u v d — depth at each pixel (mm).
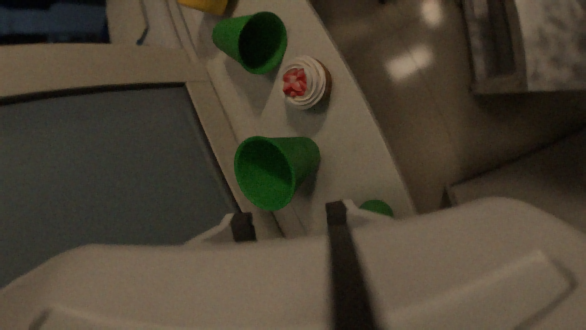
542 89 247
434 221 66
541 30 221
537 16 218
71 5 1598
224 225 104
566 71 212
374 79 862
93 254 62
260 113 348
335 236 65
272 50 304
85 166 189
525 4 224
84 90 204
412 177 872
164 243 232
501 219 56
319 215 335
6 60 137
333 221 106
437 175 814
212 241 93
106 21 2157
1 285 81
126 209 212
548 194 351
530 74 254
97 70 220
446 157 780
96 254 62
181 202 271
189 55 410
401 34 757
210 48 374
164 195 256
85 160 190
